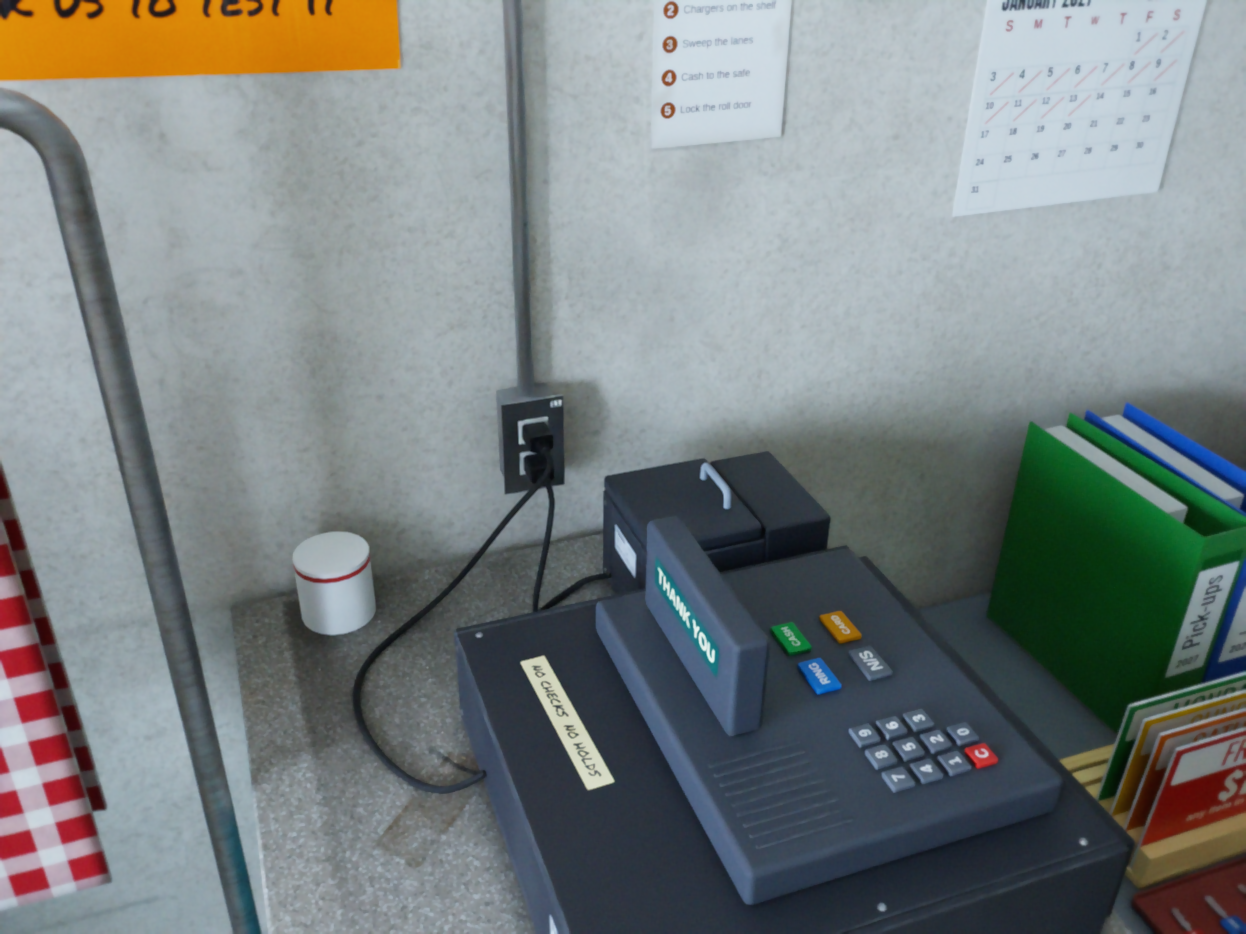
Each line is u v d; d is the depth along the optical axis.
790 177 1.253
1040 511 1.480
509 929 0.899
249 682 1.139
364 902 0.919
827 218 1.295
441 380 1.225
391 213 1.118
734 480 1.237
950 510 1.598
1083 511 1.407
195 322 1.103
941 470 1.554
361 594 1.199
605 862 0.820
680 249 1.249
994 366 1.495
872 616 1.010
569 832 0.843
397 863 0.952
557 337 1.248
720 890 0.801
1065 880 0.827
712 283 1.284
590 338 1.263
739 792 0.831
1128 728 1.217
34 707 0.882
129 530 1.184
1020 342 1.490
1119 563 1.366
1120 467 1.393
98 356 0.779
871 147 1.270
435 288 1.172
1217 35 1.361
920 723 0.889
